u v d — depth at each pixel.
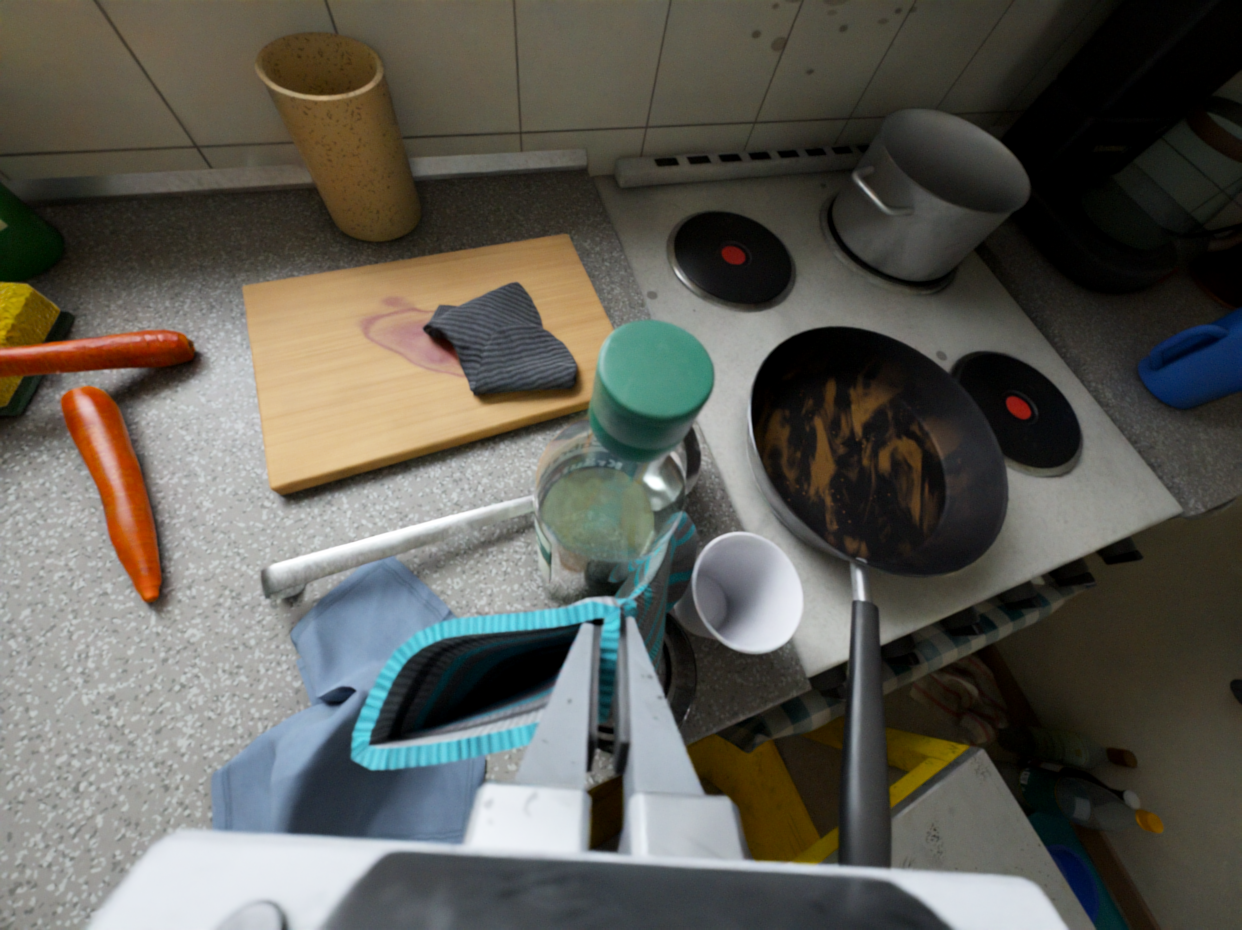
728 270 0.511
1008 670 1.193
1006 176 0.524
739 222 0.548
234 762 0.265
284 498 0.335
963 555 0.361
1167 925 0.992
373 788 0.266
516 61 0.430
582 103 0.482
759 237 0.543
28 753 0.258
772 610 0.292
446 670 0.131
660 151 0.562
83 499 0.315
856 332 0.438
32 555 0.297
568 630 0.132
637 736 0.082
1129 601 0.921
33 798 0.250
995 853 0.404
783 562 0.281
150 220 0.417
